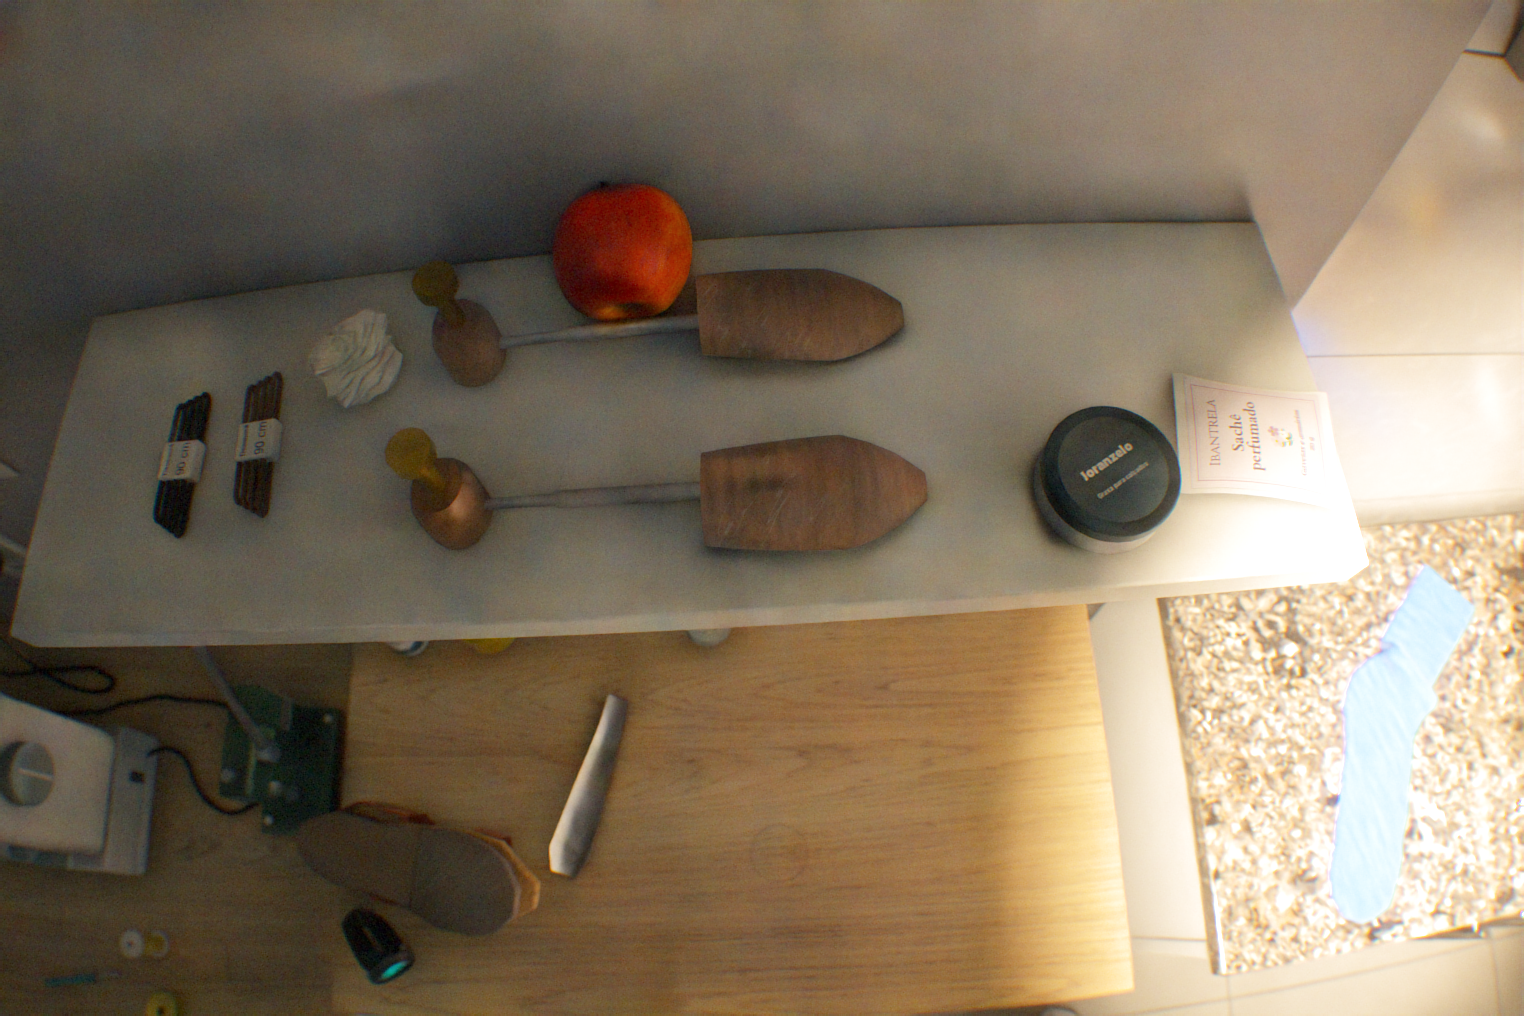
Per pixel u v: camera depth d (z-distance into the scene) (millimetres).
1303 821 829
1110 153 466
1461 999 1430
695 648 955
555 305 512
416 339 509
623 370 491
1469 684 865
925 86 426
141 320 534
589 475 468
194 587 457
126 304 537
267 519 470
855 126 450
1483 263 539
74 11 338
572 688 946
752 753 909
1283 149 457
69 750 870
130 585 460
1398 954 1483
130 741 978
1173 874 923
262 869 978
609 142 454
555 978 831
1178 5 376
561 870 871
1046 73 417
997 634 941
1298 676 888
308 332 518
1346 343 635
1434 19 366
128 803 958
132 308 541
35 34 344
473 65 402
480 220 501
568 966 835
